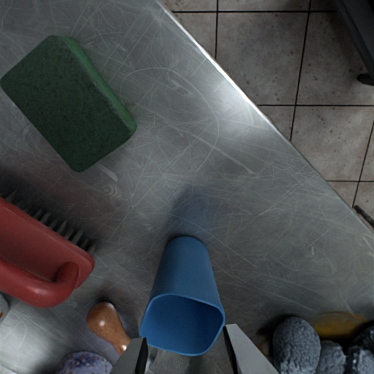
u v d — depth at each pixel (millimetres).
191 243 313
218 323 254
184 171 299
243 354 143
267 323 380
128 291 365
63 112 247
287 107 1143
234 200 311
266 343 395
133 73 263
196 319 291
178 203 314
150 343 259
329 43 1050
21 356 420
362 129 1168
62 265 307
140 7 242
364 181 1258
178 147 289
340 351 354
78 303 376
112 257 345
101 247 340
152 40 252
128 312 380
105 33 251
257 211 315
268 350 400
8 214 284
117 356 414
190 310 301
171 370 423
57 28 250
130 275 355
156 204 315
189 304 307
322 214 314
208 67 259
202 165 296
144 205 316
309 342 339
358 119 1153
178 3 1014
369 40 910
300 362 323
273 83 1109
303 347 333
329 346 360
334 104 1133
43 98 243
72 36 253
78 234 321
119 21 247
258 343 395
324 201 308
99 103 243
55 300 271
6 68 264
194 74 262
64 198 316
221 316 250
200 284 256
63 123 251
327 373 345
